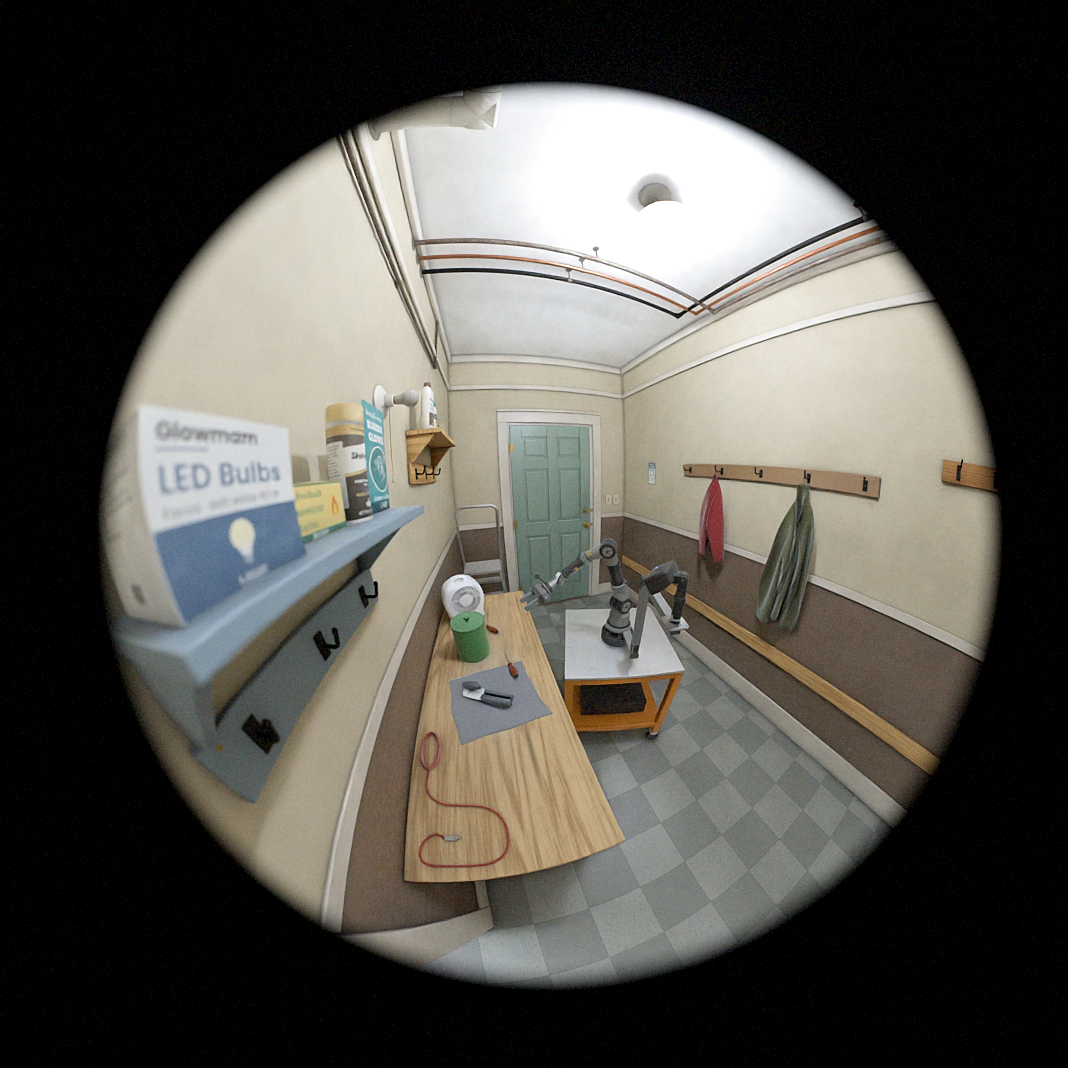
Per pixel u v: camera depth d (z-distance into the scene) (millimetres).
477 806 328
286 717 138
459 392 1873
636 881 314
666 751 932
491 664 838
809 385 631
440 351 1384
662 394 1733
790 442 830
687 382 1437
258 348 117
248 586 78
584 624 1267
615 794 746
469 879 160
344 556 175
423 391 802
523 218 478
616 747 1019
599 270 818
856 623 522
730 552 1341
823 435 642
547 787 390
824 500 701
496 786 388
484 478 2154
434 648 908
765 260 420
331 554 155
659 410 1819
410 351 762
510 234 565
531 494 2324
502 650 921
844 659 547
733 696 1169
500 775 419
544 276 810
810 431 704
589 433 2318
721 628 1413
